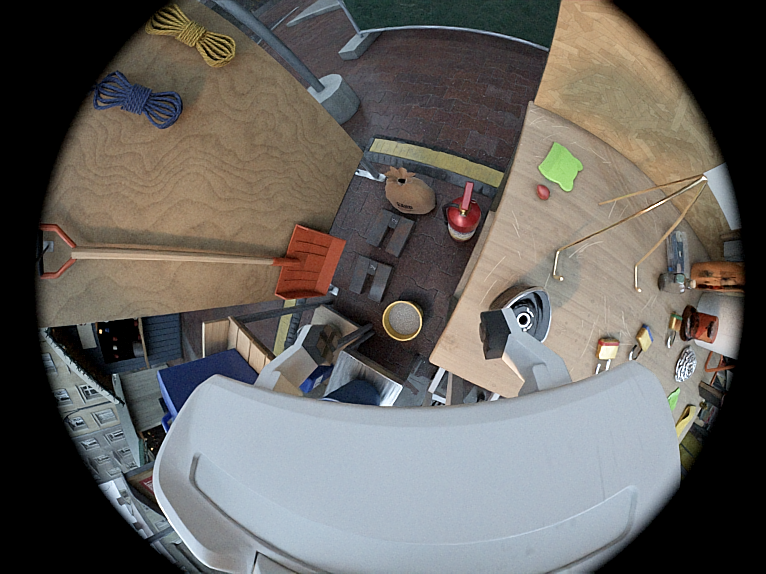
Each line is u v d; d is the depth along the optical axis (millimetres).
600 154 212
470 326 316
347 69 1381
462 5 524
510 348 72
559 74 146
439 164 1116
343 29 1423
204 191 404
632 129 119
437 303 1194
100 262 150
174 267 396
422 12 727
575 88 149
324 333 101
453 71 1068
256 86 349
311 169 752
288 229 803
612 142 186
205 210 434
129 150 137
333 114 1262
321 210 938
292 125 553
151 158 208
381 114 1276
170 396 299
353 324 1207
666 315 159
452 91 1091
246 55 246
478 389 1113
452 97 1096
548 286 272
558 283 266
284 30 2002
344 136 806
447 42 1043
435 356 335
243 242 620
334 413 52
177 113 188
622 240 213
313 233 933
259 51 265
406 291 1253
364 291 1343
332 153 805
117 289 216
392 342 1290
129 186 181
